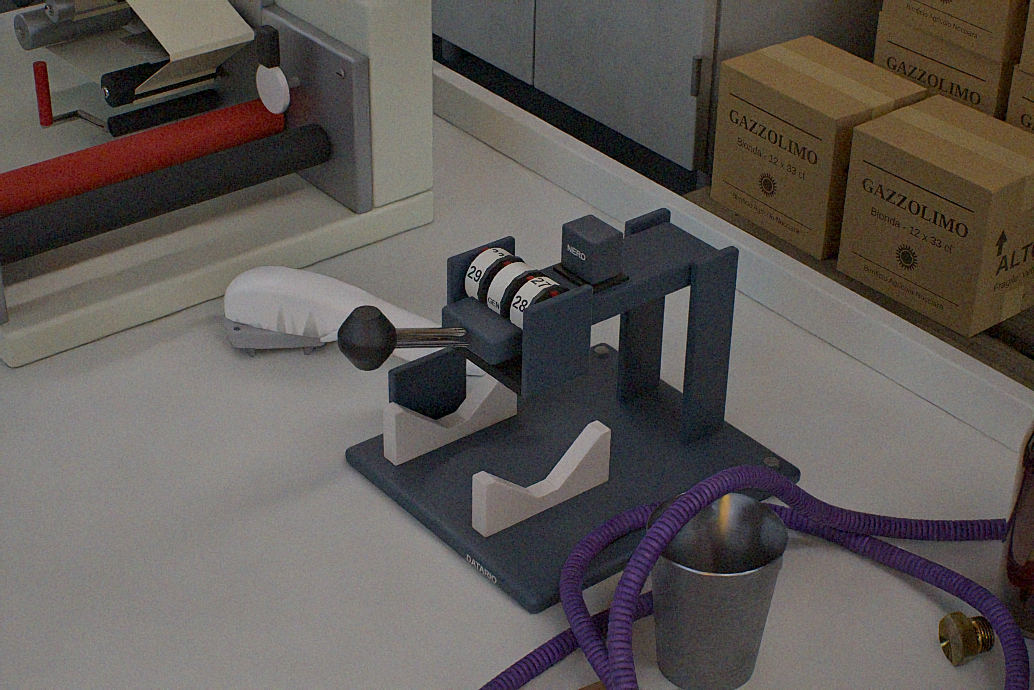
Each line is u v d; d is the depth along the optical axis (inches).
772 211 123.12
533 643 44.66
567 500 48.52
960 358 52.42
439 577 46.65
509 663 44.07
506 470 49.57
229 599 45.83
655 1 131.92
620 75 137.49
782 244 122.63
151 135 58.64
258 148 58.08
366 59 57.10
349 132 58.28
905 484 50.17
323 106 59.02
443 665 43.98
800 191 120.37
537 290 45.03
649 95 135.64
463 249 60.33
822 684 43.64
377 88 57.81
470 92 66.42
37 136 63.85
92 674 43.54
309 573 46.70
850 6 137.63
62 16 63.19
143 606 45.56
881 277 117.18
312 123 59.89
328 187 60.38
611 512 48.13
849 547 47.58
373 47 57.07
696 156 134.27
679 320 56.92
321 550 47.46
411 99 58.83
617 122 139.49
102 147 57.87
